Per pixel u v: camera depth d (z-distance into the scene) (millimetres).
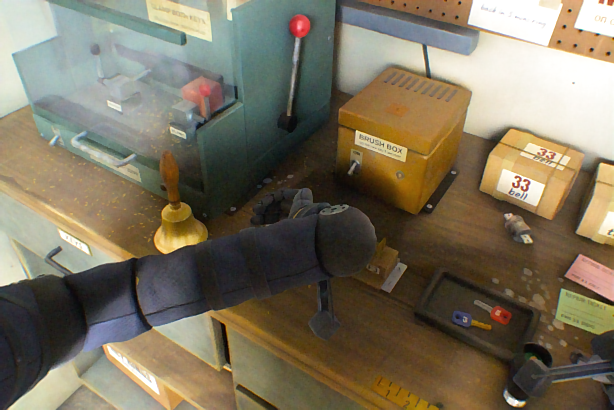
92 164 966
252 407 884
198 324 822
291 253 517
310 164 979
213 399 1166
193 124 912
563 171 845
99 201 889
